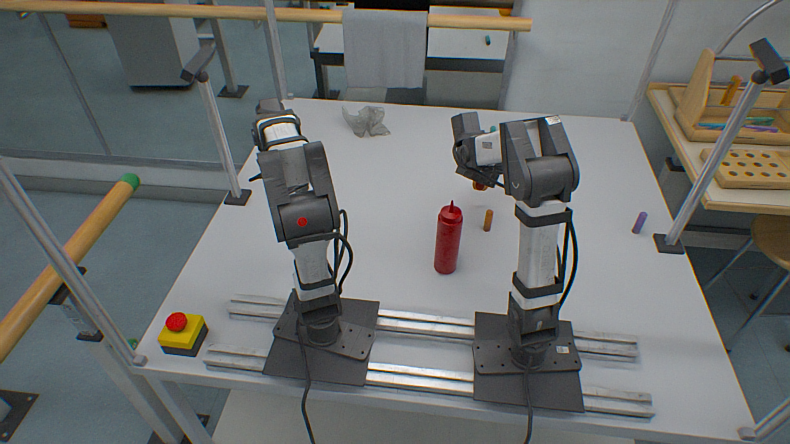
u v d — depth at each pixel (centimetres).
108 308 199.3
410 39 162.4
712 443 88.3
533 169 71.8
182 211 242.2
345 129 160.2
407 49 165.1
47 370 179.0
